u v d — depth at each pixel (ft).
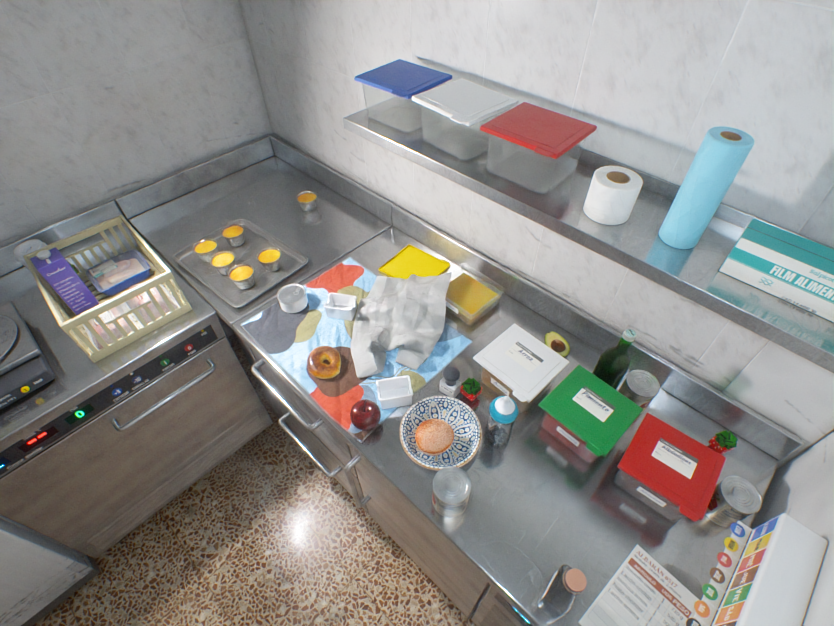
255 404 5.828
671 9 2.421
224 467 6.327
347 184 5.611
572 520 3.135
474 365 4.036
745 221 2.739
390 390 3.840
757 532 2.491
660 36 2.530
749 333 3.147
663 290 3.448
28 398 3.782
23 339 3.911
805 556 2.207
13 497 3.937
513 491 3.274
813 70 2.152
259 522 5.828
